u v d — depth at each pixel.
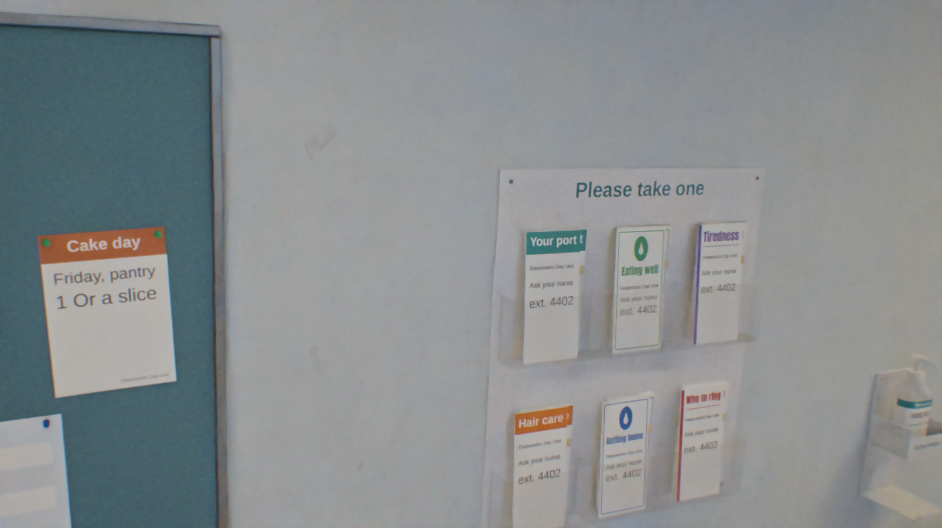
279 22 1.150
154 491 1.200
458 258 1.340
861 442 1.851
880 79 1.648
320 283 1.252
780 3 1.505
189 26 1.087
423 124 1.269
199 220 1.148
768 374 1.686
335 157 1.222
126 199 1.104
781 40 1.524
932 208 1.790
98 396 1.141
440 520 1.429
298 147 1.197
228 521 1.269
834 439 1.811
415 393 1.358
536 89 1.336
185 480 1.216
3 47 1.011
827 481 1.830
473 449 1.427
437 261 1.326
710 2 1.442
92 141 1.073
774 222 1.608
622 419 1.516
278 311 1.234
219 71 1.114
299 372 1.267
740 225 1.542
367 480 1.354
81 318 1.109
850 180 1.670
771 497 1.766
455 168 1.306
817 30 1.554
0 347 1.077
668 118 1.455
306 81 1.182
